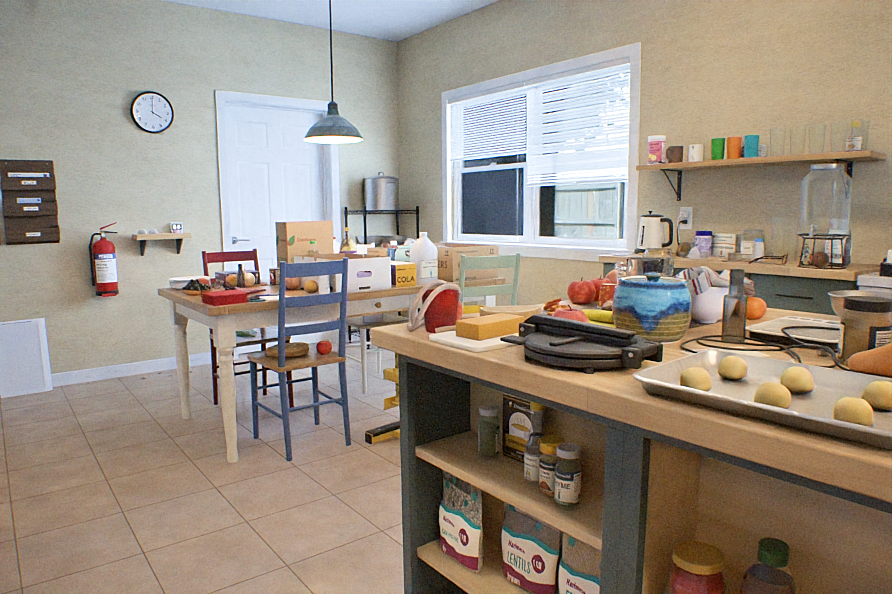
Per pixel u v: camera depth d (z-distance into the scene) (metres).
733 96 3.182
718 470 0.954
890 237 2.669
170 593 1.840
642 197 3.691
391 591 1.861
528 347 0.977
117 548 2.092
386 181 5.244
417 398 1.339
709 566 0.831
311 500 2.473
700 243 3.208
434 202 5.338
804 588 0.858
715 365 0.931
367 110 5.447
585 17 3.883
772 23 2.979
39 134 3.936
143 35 4.259
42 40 3.881
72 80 4.019
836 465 0.596
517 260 3.153
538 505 1.065
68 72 3.998
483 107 4.735
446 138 5.099
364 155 5.479
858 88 2.708
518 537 1.215
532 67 4.288
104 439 3.147
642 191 3.687
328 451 2.994
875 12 2.614
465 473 1.205
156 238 4.316
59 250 4.087
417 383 1.335
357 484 2.622
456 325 1.145
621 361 0.908
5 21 3.739
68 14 3.954
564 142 4.154
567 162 4.202
